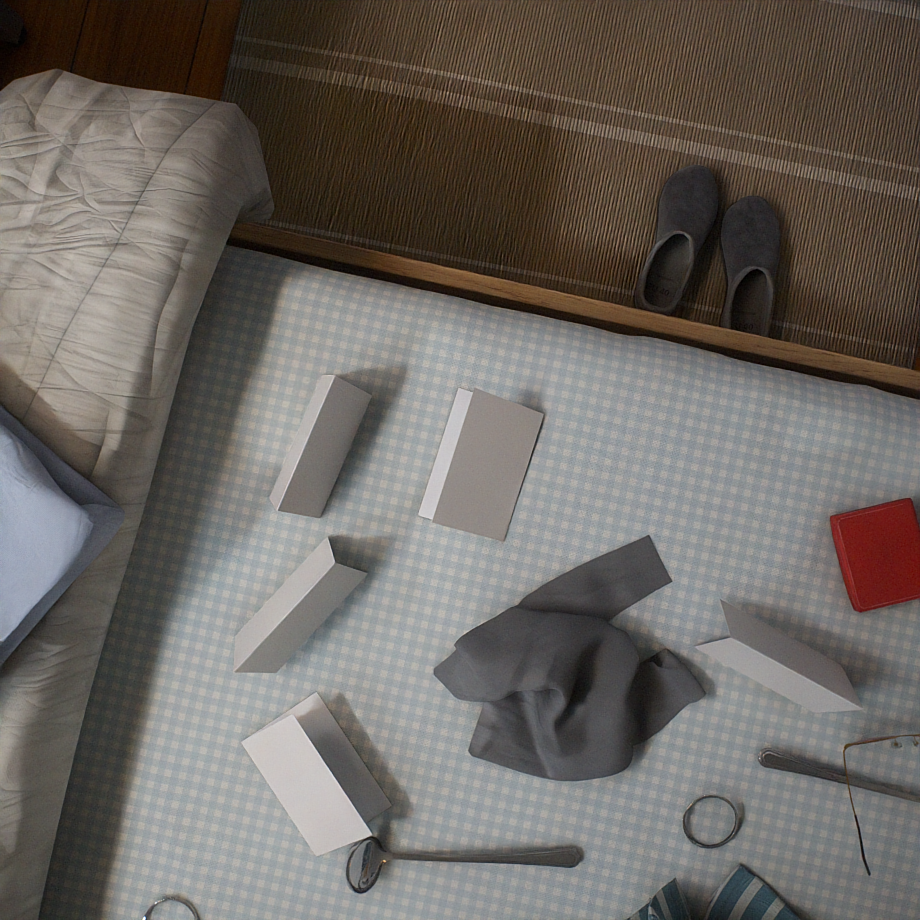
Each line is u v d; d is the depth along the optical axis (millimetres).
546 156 1605
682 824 1032
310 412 1024
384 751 1048
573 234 1599
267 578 1055
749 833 1042
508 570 1056
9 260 955
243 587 1057
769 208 1556
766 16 1612
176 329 960
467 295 1264
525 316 1097
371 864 1036
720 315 1592
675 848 1042
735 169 1602
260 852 1044
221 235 983
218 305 1069
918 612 1052
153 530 1060
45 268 952
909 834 1041
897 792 1030
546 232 1599
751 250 1526
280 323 1071
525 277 1596
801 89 1608
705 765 1045
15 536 891
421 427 1063
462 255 1598
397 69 1612
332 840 1019
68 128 971
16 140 963
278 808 1046
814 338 1590
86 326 931
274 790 1042
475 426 1009
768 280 1521
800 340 1590
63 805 1048
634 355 1073
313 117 1609
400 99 1610
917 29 1611
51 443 929
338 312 1069
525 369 1067
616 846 1043
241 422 1065
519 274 1596
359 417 1054
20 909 961
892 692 1048
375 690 1051
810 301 1592
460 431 1000
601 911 1038
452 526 1011
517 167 1604
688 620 1051
